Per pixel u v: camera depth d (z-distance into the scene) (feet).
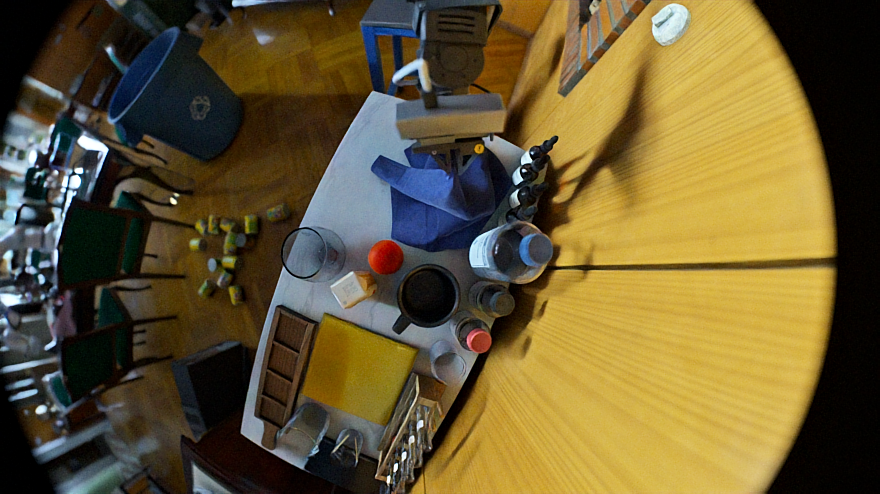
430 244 1.275
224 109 3.481
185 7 3.526
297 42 4.284
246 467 1.248
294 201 4.086
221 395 2.948
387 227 1.358
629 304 0.529
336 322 1.311
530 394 0.804
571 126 1.299
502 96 4.194
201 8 3.933
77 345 1.255
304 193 4.092
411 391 1.271
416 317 1.101
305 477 1.474
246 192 4.097
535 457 0.574
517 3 3.444
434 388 1.288
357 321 1.335
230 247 3.644
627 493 0.224
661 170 0.497
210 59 4.309
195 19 4.204
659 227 0.482
